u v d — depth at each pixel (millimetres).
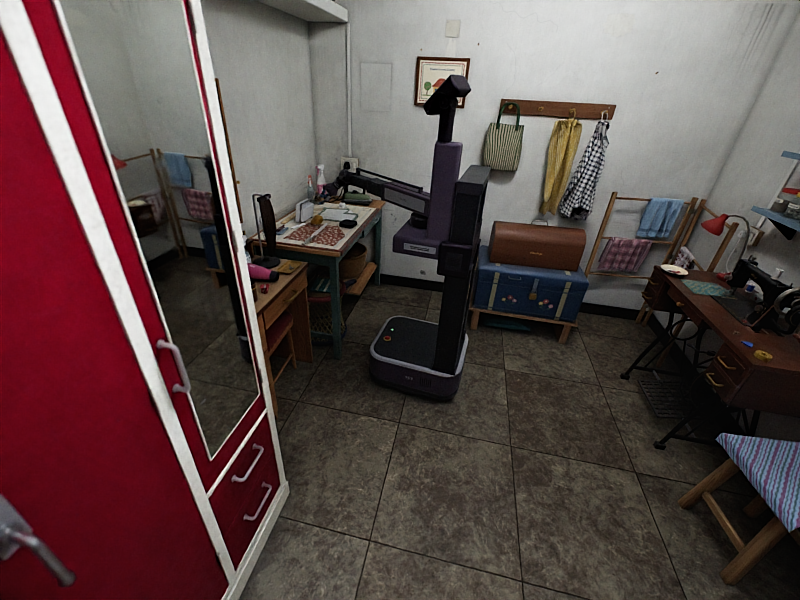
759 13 1999
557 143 2447
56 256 541
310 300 2333
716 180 2415
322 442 1852
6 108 459
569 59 2277
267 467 1364
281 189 2465
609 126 2302
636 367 2316
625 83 2274
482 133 2587
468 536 1493
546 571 1396
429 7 2302
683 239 2555
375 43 2461
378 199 2993
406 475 1715
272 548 1422
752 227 2024
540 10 2193
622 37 2171
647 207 2523
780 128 1968
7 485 521
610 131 2414
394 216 3035
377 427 1949
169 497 859
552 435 1955
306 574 1353
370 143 2789
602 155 2373
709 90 2203
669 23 2097
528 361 2486
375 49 2478
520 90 2412
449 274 1683
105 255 613
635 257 2682
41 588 591
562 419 2055
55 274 543
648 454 1878
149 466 783
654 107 2301
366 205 2808
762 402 1445
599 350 2630
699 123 2291
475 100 2497
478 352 2546
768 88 2091
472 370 2380
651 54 2180
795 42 1953
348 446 1838
